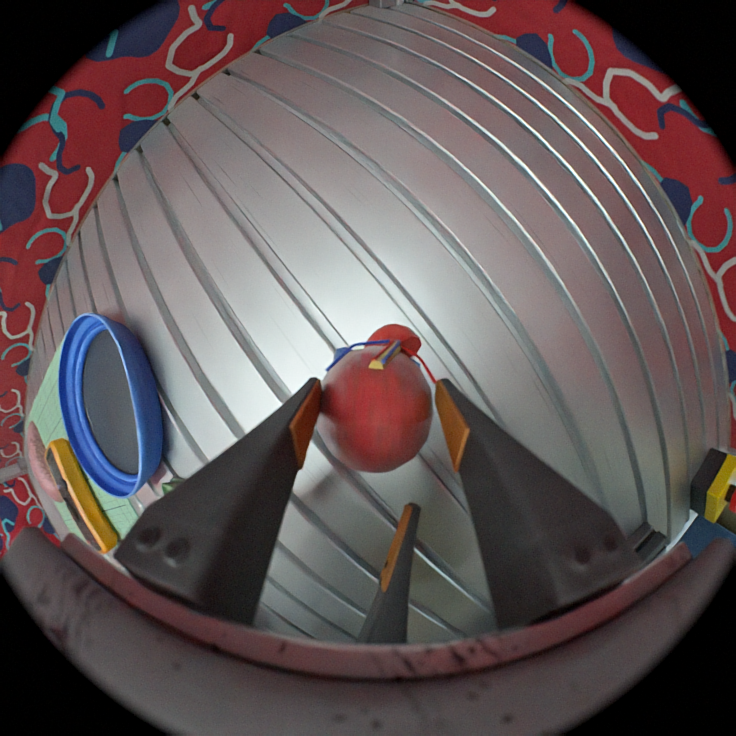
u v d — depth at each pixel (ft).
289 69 0.461
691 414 0.422
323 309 0.510
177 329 0.581
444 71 0.440
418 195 0.475
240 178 0.504
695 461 0.422
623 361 0.452
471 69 0.414
